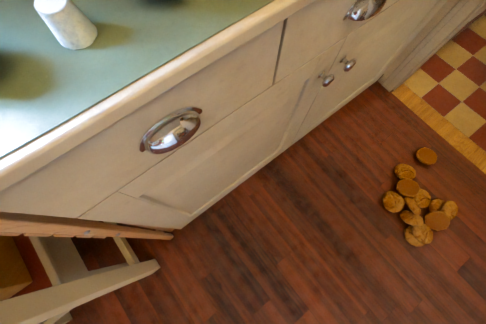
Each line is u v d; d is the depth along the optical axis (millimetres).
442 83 1265
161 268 970
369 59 737
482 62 1310
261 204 1057
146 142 303
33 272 547
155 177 416
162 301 933
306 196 1070
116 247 994
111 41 231
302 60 424
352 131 1173
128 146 294
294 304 935
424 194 1051
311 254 993
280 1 252
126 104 218
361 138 1161
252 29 248
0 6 242
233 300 937
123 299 934
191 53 230
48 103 209
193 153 440
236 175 824
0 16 238
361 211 1051
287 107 588
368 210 1053
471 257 997
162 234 856
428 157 1101
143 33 234
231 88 344
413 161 1127
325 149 1141
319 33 383
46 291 437
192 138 389
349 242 1010
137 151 316
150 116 276
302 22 326
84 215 359
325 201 1063
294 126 797
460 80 1272
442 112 1211
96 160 276
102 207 376
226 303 933
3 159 194
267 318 919
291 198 1066
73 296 482
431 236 975
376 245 1007
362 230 1026
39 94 211
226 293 945
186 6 246
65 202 302
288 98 547
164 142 303
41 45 228
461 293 954
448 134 1169
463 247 1008
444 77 1277
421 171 1112
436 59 1314
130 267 755
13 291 517
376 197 1071
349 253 996
